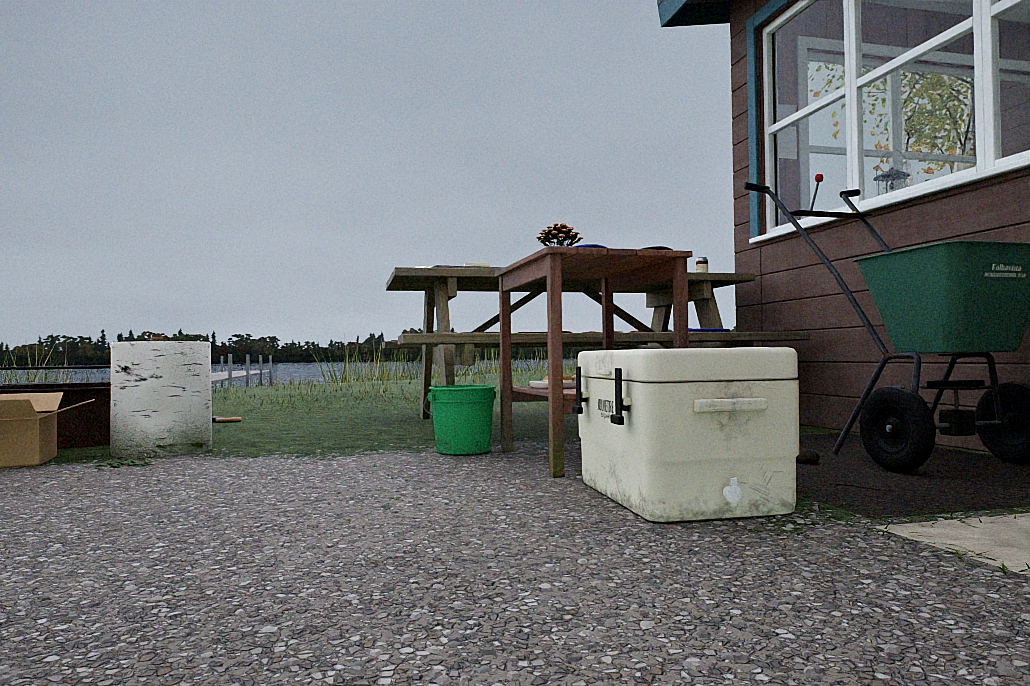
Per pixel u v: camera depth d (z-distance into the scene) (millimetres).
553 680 755
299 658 821
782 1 3444
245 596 1039
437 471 2145
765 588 1043
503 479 1991
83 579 1124
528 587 1062
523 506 1632
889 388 2027
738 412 1468
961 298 1926
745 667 782
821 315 3207
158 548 1310
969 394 2450
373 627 913
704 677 760
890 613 937
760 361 1482
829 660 797
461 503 1674
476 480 1981
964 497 1666
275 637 884
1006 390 2157
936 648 825
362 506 1656
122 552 1279
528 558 1213
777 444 1486
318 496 1782
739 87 3859
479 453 2500
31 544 1351
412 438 3023
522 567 1162
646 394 1444
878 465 2147
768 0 3585
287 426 3608
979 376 2411
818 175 2539
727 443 1462
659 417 1433
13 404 2282
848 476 1965
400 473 2118
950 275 1917
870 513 1515
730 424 1464
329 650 843
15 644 873
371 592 1049
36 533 1437
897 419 2021
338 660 815
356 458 2445
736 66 3881
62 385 3494
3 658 832
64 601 1027
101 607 1000
